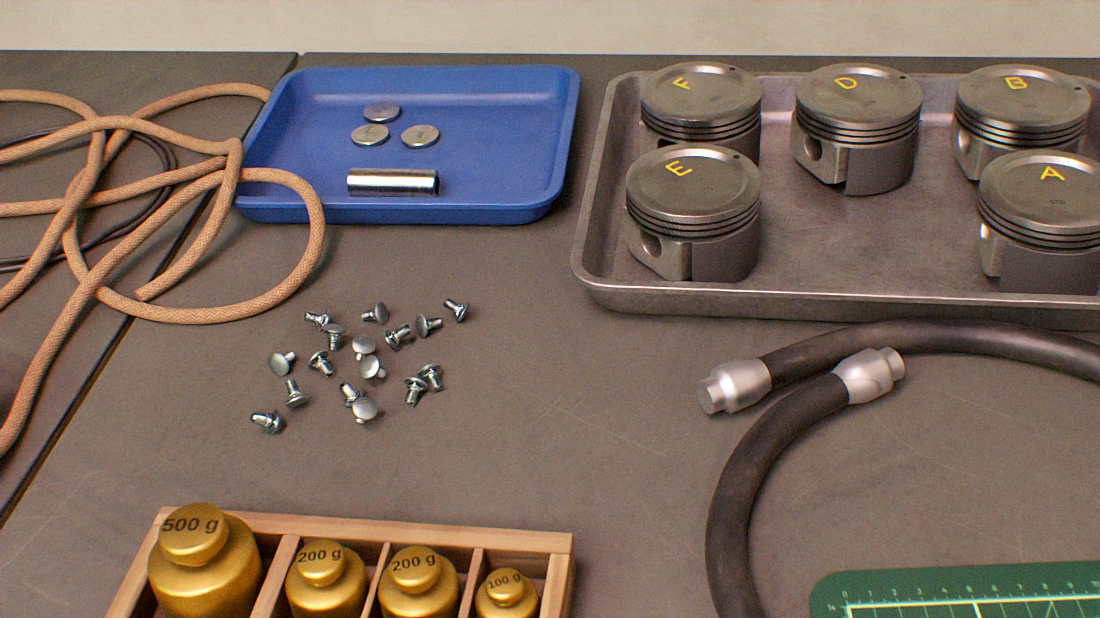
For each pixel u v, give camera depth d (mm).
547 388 602
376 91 837
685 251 634
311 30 904
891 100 703
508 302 659
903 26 836
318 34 905
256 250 713
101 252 722
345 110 833
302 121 824
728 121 698
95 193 758
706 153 669
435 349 631
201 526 474
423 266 690
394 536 502
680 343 623
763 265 666
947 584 491
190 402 611
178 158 802
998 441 555
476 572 485
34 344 656
